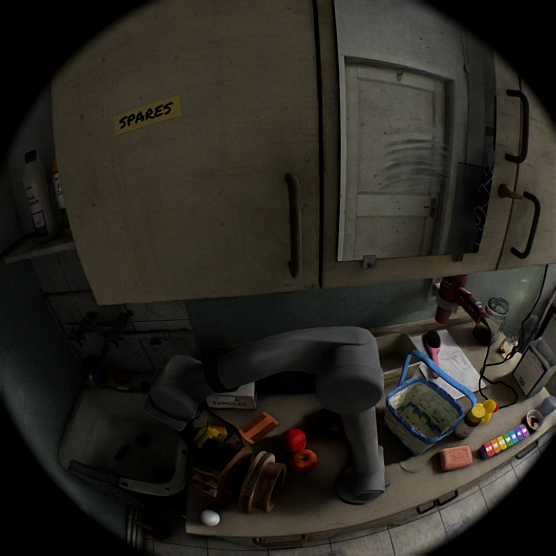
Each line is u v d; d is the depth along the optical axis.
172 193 0.256
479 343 0.833
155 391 0.297
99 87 0.181
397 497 0.440
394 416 0.540
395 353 0.843
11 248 0.521
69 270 0.662
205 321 0.814
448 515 0.833
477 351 0.801
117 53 0.165
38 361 0.604
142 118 0.210
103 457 0.698
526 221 0.310
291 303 0.809
